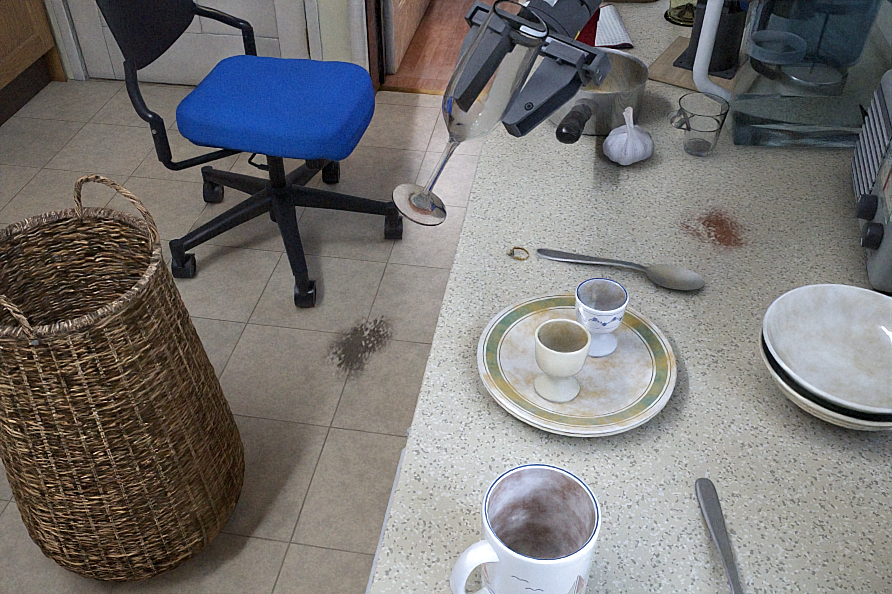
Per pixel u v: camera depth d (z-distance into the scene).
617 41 1.356
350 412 1.973
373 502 1.782
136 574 1.545
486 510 0.576
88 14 3.096
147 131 2.968
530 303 0.850
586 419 0.736
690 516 0.684
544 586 0.563
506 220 0.996
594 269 0.926
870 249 0.904
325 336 2.169
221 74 2.198
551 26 0.755
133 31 2.048
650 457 0.729
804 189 1.045
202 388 1.501
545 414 0.739
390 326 2.198
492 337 0.813
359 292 2.302
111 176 2.747
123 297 1.277
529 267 0.929
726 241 0.963
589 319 0.772
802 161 1.095
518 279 0.913
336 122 2.041
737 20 1.212
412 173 2.757
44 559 1.681
